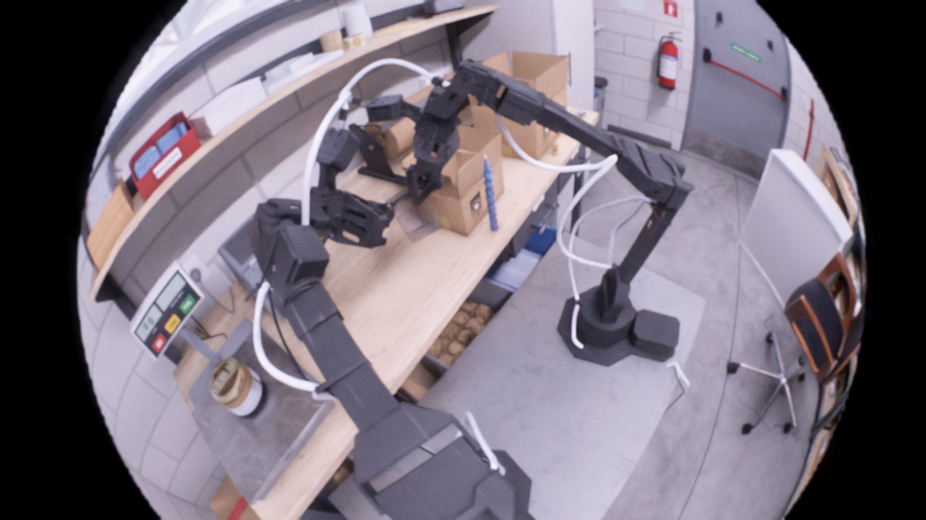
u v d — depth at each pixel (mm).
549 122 412
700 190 2220
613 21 2039
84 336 323
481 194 851
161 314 490
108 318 483
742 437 1107
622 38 2120
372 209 428
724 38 1551
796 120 1481
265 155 877
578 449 618
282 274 284
